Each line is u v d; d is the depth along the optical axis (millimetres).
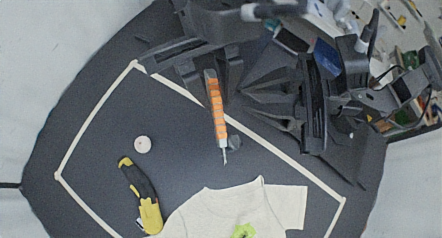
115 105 532
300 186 496
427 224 164
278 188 493
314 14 879
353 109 171
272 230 468
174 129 521
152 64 168
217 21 84
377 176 508
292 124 204
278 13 61
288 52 584
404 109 1262
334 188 497
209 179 496
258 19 78
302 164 511
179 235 461
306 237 465
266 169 505
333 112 192
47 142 500
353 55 97
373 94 148
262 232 462
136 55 572
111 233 454
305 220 476
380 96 143
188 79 184
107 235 452
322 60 1467
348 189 497
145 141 467
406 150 396
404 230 261
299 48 1472
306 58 202
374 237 389
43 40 322
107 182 485
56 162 488
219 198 485
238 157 510
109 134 513
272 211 480
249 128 528
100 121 520
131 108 531
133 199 478
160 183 490
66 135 508
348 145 500
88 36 494
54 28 336
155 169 497
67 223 449
